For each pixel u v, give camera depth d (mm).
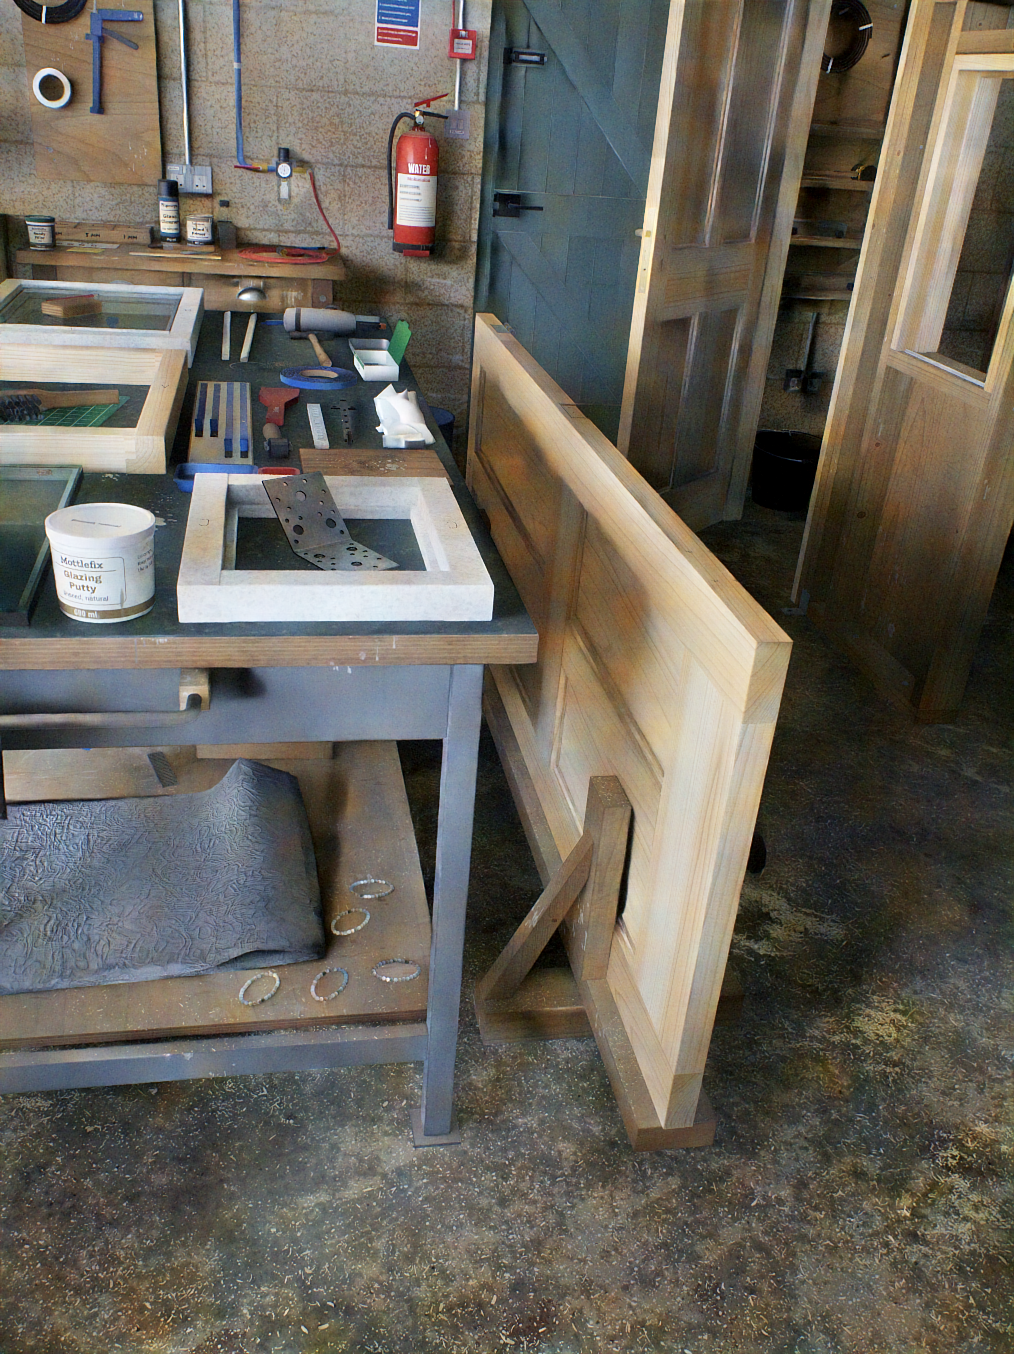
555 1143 1764
